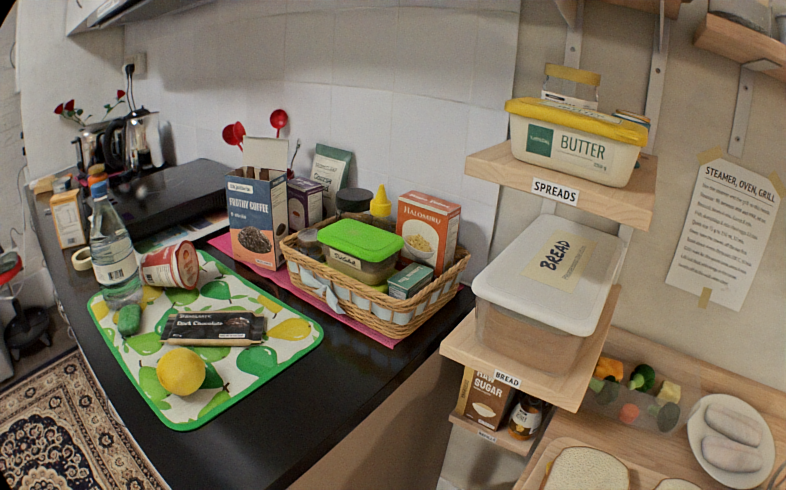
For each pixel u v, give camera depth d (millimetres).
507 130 614
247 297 665
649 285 567
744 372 491
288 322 618
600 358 575
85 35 1148
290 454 416
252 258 756
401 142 734
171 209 827
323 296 668
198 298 646
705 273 500
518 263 463
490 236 699
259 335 574
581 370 426
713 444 403
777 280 423
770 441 385
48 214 906
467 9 569
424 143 708
